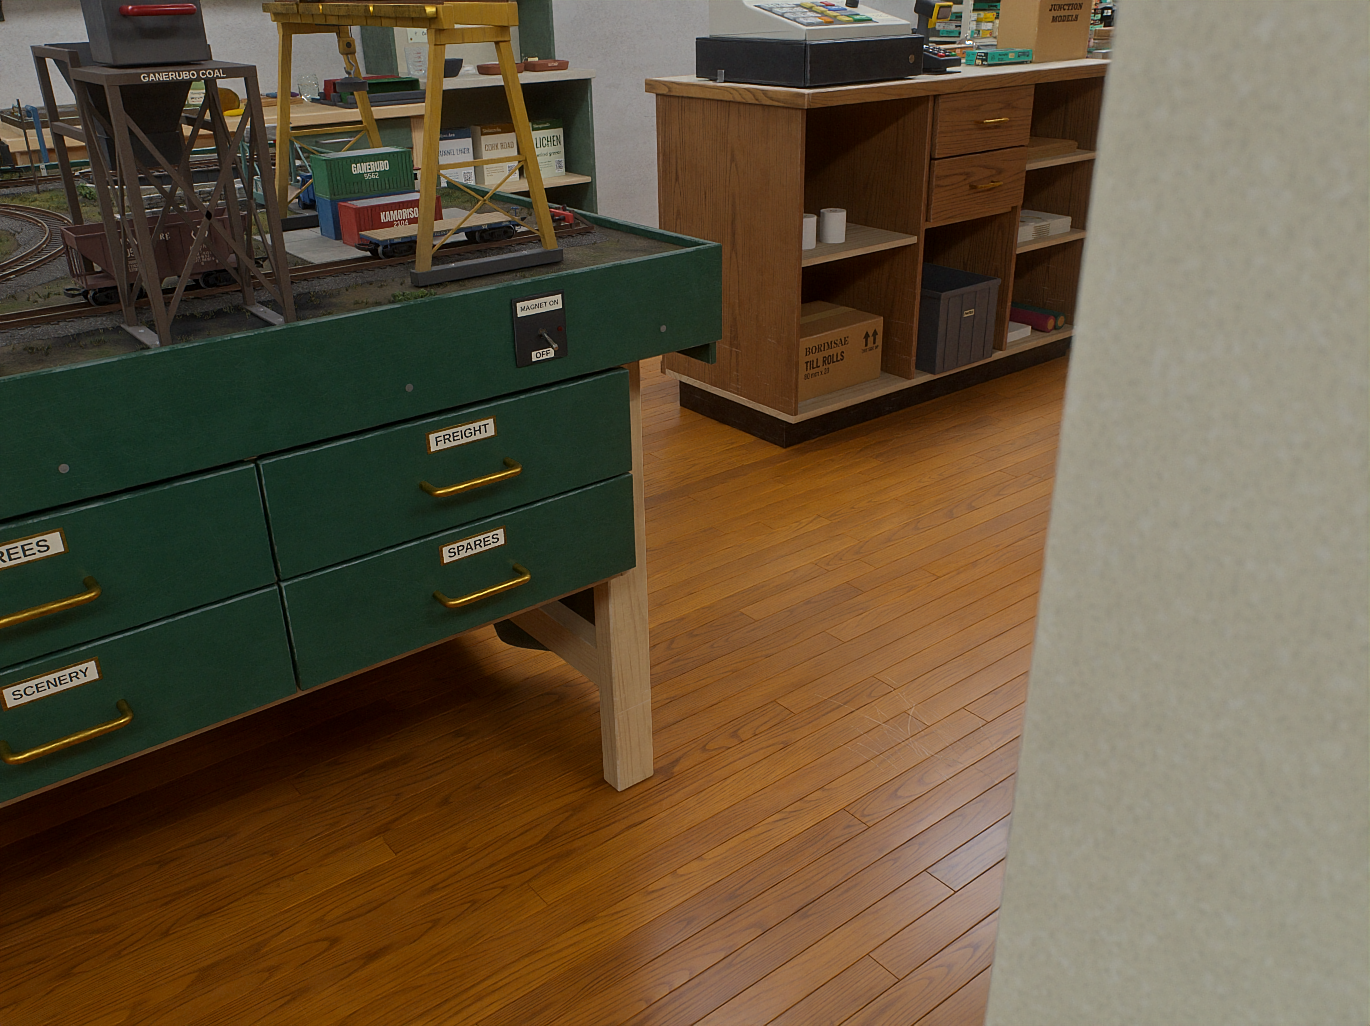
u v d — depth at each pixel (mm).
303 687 1313
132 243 1116
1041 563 2527
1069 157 3469
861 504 2823
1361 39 190
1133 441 243
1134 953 282
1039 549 2588
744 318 3115
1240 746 244
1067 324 3817
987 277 3436
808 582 2467
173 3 1076
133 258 1231
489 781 1876
